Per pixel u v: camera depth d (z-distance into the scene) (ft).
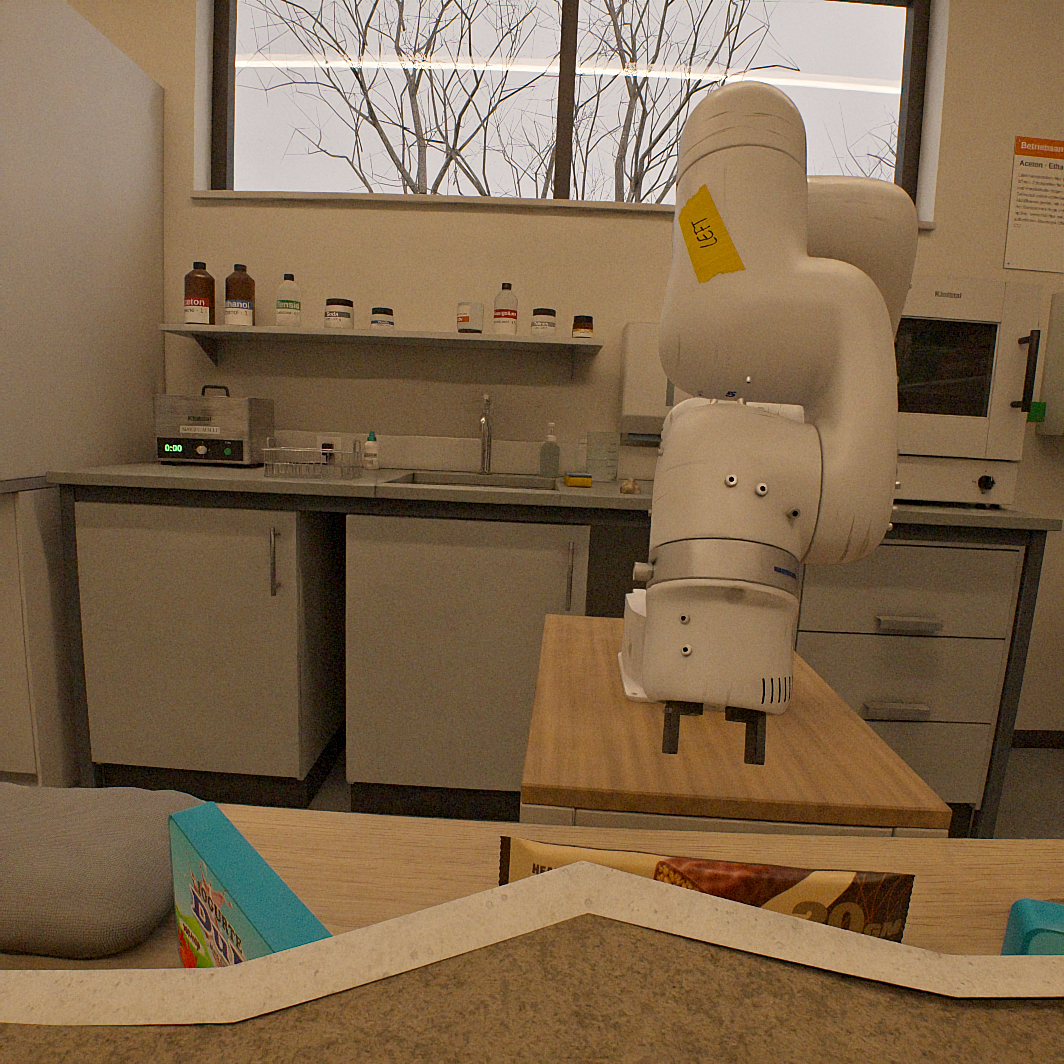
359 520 5.422
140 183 6.599
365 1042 0.420
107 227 6.140
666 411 6.846
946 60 6.660
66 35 5.347
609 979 0.484
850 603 5.486
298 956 0.474
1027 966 0.484
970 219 6.894
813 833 1.524
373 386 7.300
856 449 1.079
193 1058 0.400
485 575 5.465
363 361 7.263
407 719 5.665
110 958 0.979
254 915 0.756
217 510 5.436
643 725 1.889
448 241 7.058
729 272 1.176
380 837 1.335
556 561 5.435
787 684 1.068
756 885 0.968
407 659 5.586
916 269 6.986
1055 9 6.545
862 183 1.487
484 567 5.456
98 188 5.962
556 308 7.136
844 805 1.505
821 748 1.782
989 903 1.187
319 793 6.248
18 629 5.424
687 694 1.047
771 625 1.070
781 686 1.057
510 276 7.098
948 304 5.394
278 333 6.548
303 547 5.618
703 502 1.094
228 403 6.315
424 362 7.250
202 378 7.326
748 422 1.127
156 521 5.461
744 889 0.970
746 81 1.278
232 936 0.798
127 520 5.465
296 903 0.781
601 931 0.533
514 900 0.545
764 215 1.194
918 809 1.494
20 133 4.969
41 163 5.224
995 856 1.331
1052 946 0.771
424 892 1.180
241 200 7.037
